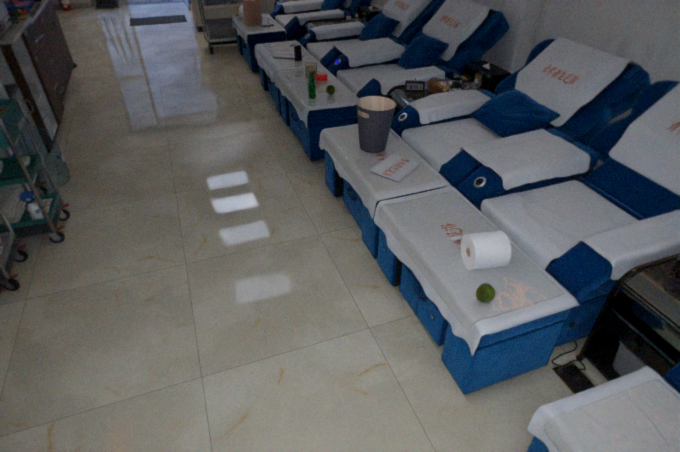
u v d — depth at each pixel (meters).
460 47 3.652
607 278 1.809
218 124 4.111
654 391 1.436
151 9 7.962
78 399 1.900
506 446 1.741
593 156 2.438
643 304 1.704
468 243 1.847
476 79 3.383
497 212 2.209
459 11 3.717
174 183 3.287
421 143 2.798
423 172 2.539
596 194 2.337
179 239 2.763
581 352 2.043
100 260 2.606
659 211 2.152
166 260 2.607
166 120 4.178
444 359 1.995
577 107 2.661
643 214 2.190
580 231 2.086
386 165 2.562
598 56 2.722
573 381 1.967
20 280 2.474
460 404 1.881
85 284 2.449
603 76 2.633
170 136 3.910
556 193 2.349
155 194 3.169
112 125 4.087
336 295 2.383
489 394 1.919
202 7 5.499
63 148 3.724
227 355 2.076
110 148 3.726
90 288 2.424
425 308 2.125
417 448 1.733
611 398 1.415
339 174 2.750
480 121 2.971
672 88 2.419
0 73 3.194
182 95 4.683
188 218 2.939
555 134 2.641
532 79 2.960
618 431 1.330
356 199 2.767
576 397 1.416
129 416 1.838
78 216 2.955
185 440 1.758
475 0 4.265
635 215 2.192
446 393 1.922
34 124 3.453
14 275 2.357
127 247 2.701
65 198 3.126
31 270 2.538
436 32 3.829
